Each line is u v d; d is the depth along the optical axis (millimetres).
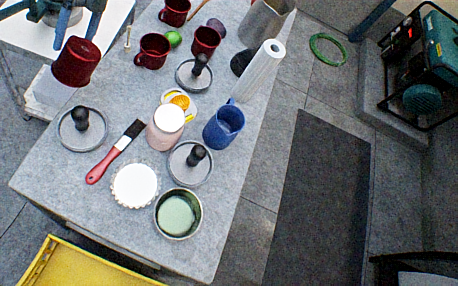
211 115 874
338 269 1541
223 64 994
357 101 2268
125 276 950
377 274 1596
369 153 2052
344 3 2501
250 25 1009
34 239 1175
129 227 652
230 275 1369
